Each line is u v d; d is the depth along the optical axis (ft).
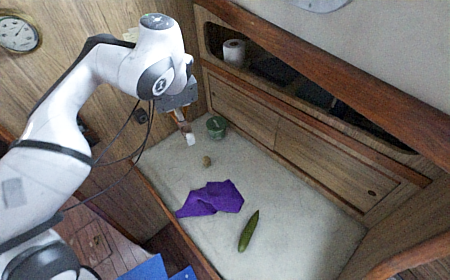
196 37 3.104
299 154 2.847
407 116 0.933
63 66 2.211
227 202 2.798
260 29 1.672
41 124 1.100
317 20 1.215
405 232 1.454
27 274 0.957
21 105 2.150
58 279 1.034
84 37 2.199
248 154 3.401
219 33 3.348
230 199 2.829
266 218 2.693
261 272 2.302
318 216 2.669
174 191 3.035
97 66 1.382
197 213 2.732
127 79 1.337
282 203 2.814
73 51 2.200
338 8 1.045
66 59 2.197
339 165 2.416
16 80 2.022
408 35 0.844
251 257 2.406
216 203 2.776
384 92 0.991
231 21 2.045
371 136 1.916
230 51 2.967
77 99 1.361
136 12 2.400
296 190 2.927
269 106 2.711
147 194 4.306
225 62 2.994
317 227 2.581
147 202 4.451
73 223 5.717
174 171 3.269
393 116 0.988
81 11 2.072
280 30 1.509
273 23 1.598
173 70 1.504
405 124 0.953
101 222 5.686
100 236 5.486
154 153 3.539
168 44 1.397
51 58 2.110
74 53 2.215
